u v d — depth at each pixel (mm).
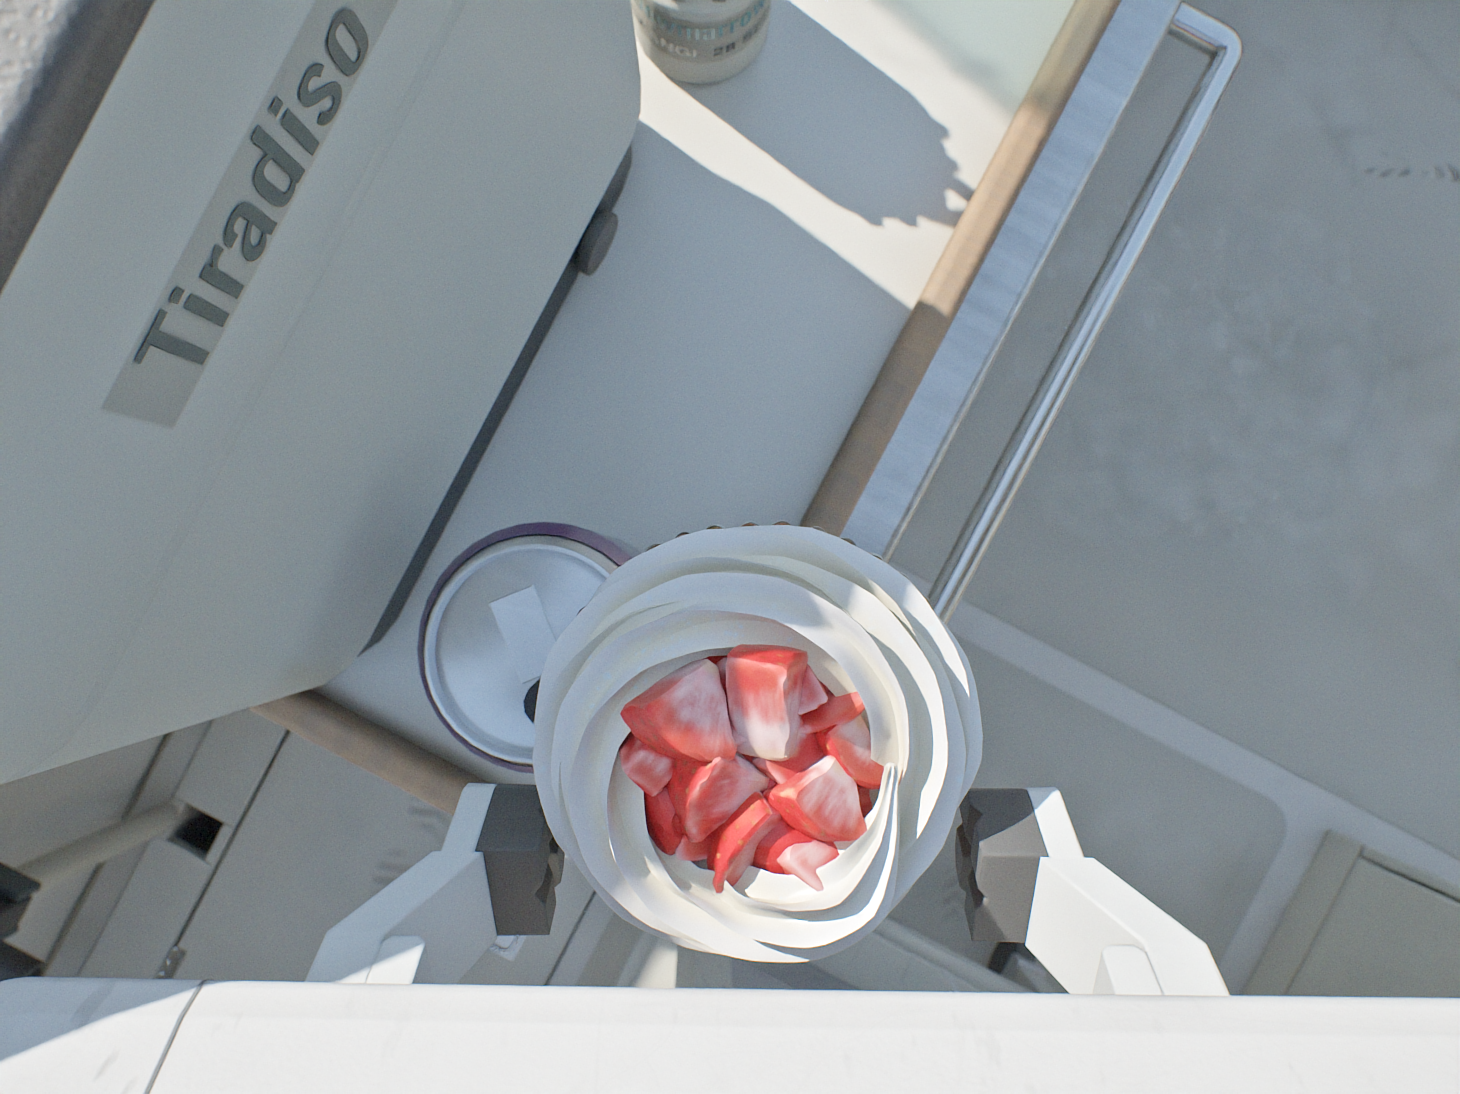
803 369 390
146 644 195
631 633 148
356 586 298
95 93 95
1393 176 1300
